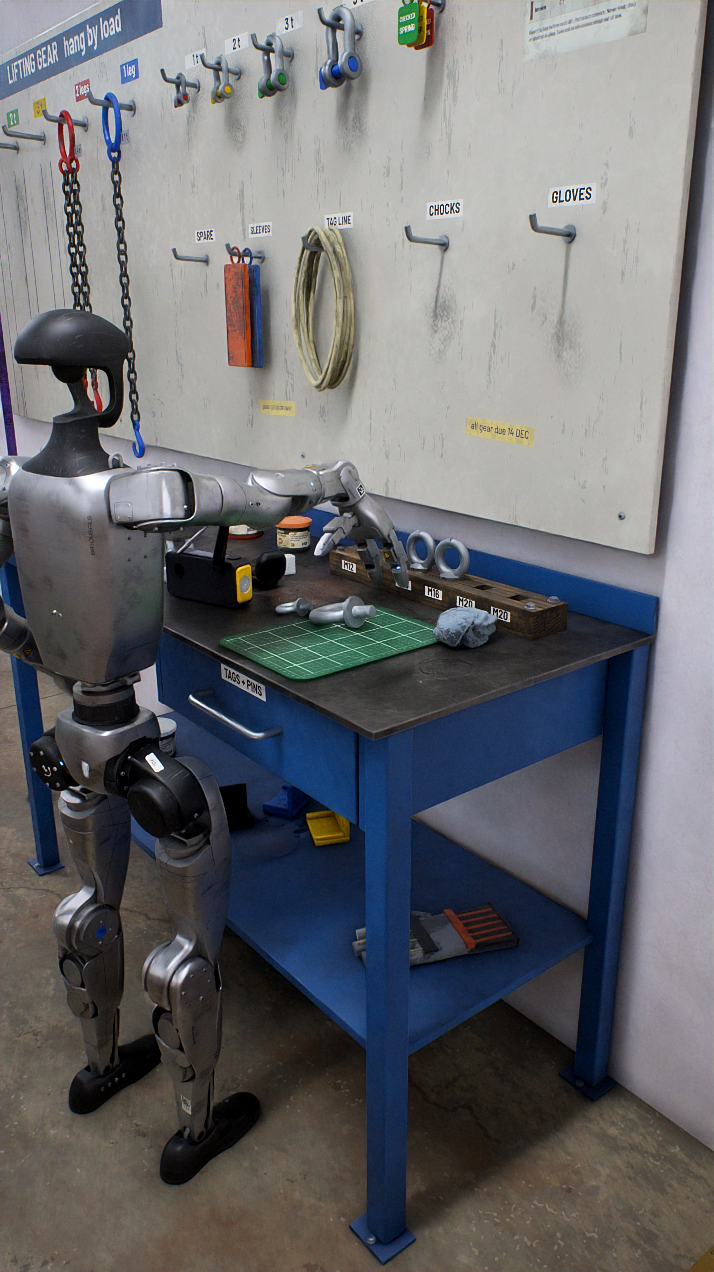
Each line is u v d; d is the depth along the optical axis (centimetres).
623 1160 157.8
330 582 174.8
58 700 343.2
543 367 147.0
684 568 140.3
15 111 274.2
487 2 140.9
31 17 264.1
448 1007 146.2
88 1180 154.8
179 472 121.5
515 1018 189.2
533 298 145.7
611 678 148.5
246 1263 141.2
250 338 196.1
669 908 155.8
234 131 195.5
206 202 208.7
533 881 179.7
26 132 271.6
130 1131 163.9
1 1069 177.4
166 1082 174.2
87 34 233.0
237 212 200.6
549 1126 164.4
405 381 171.6
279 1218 148.1
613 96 128.4
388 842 120.5
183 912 143.1
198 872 140.1
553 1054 180.1
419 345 166.9
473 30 143.9
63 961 163.7
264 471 135.5
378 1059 132.9
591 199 134.2
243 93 190.5
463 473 165.2
